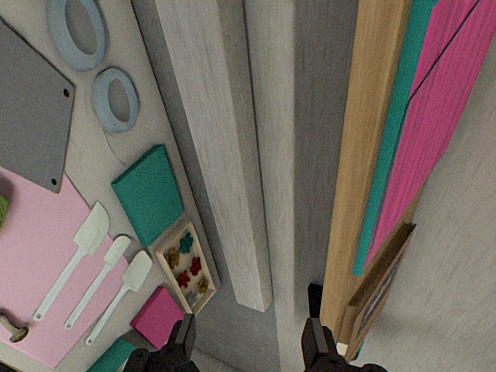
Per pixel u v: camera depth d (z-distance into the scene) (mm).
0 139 350
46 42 349
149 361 156
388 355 653
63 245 474
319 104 354
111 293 589
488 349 478
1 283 432
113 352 636
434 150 250
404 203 265
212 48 335
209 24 318
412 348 588
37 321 500
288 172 451
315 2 288
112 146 460
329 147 385
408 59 141
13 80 335
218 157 453
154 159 501
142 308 669
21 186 396
